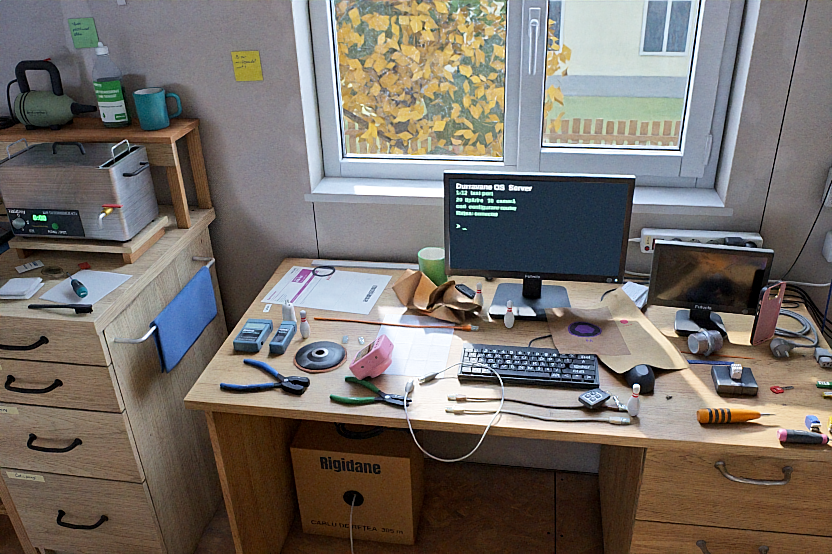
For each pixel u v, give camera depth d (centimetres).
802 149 172.9
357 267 202.8
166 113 186.6
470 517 218.0
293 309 175.9
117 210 169.4
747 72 167.4
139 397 175.6
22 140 187.7
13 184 170.6
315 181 203.2
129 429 172.1
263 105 190.4
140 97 181.3
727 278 161.6
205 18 181.7
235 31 182.0
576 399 147.6
